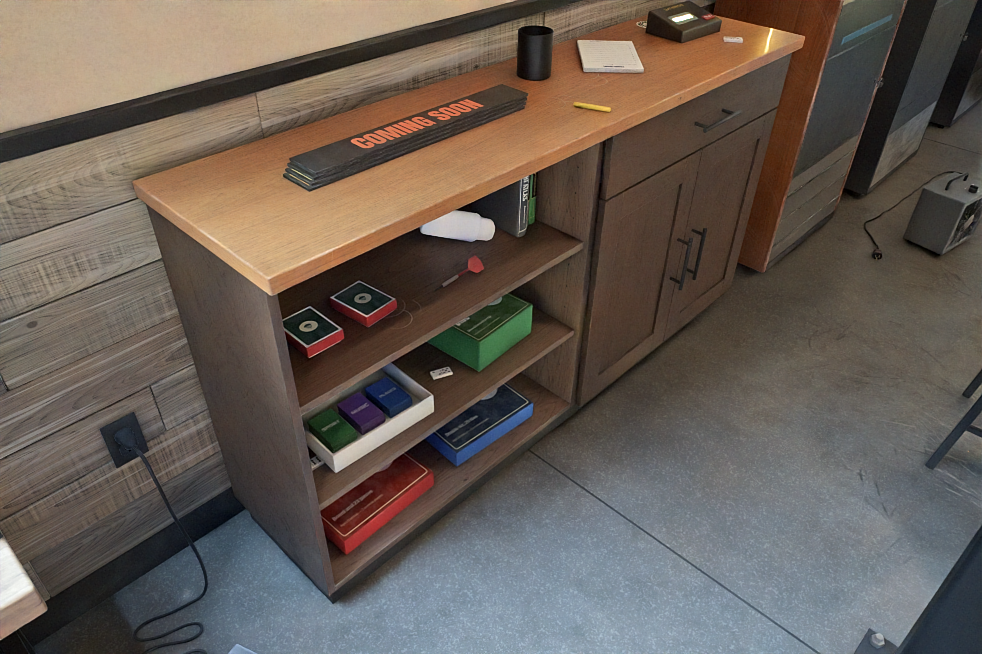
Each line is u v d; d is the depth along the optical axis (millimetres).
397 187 1250
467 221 1663
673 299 2187
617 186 1656
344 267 1614
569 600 1670
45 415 1351
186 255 1256
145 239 1342
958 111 3842
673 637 1604
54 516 1455
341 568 1601
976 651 1222
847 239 2972
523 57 1655
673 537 1811
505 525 1830
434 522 1824
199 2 1238
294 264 1055
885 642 1587
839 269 2793
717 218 2181
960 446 2073
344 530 1614
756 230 2645
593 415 2144
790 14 2242
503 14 1725
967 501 1917
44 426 1359
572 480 1948
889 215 3138
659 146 1716
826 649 1588
